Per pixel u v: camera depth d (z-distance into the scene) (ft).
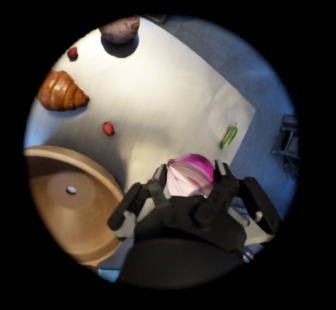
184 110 1.099
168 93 1.013
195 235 0.255
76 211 0.991
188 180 0.554
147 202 1.244
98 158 0.980
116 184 0.698
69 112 0.824
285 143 6.692
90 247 0.844
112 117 0.931
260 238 0.227
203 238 0.245
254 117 5.153
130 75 0.886
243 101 1.284
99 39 0.742
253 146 5.631
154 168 1.163
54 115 0.793
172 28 3.183
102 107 0.889
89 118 0.880
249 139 5.405
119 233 0.332
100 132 0.932
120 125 0.965
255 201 0.287
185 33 3.335
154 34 0.845
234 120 1.311
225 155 1.406
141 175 1.141
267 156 6.281
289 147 5.619
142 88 0.940
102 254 0.790
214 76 1.097
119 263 1.382
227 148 1.387
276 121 5.799
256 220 0.258
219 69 4.014
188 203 0.342
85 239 0.883
